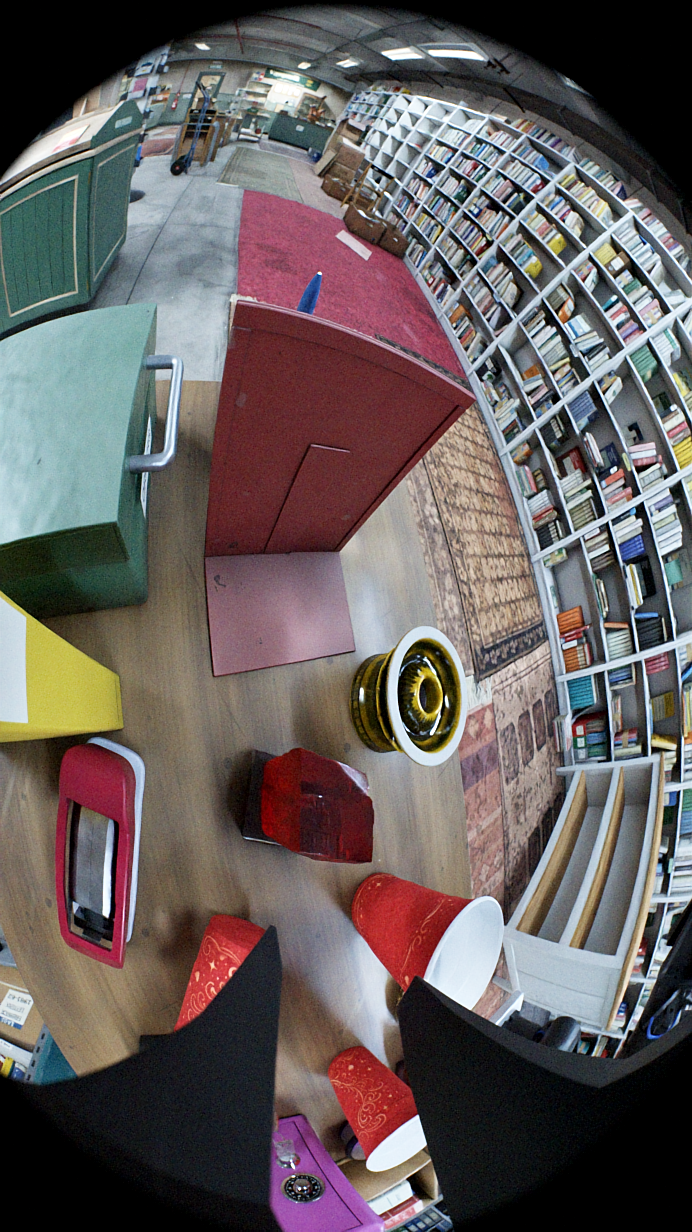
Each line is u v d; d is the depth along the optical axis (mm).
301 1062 145
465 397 120
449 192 1711
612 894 853
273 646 220
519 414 2058
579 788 1441
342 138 2349
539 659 1835
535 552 2022
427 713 199
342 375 104
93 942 91
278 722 212
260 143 2789
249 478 148
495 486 2002
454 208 1771
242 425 115
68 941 82
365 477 173
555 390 1754
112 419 104
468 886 263
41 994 61
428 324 2264
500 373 2206
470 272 1917
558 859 1207
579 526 1671
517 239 1354
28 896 90
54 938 92
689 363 563
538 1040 170
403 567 299
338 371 102
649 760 1060
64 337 90
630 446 1259
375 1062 147
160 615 187
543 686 1807
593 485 1554
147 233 1036
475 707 1398
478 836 1263
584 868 1148
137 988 114
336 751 228
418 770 260
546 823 1595
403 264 2603
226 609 209
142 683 173
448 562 1506
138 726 166
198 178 1443
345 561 267
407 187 2197
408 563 303
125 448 106
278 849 192
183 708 183
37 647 62
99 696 121
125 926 106
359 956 197
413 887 179
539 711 1725
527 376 1924
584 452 1655
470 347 2206
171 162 1281
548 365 1594
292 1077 136
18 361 72
